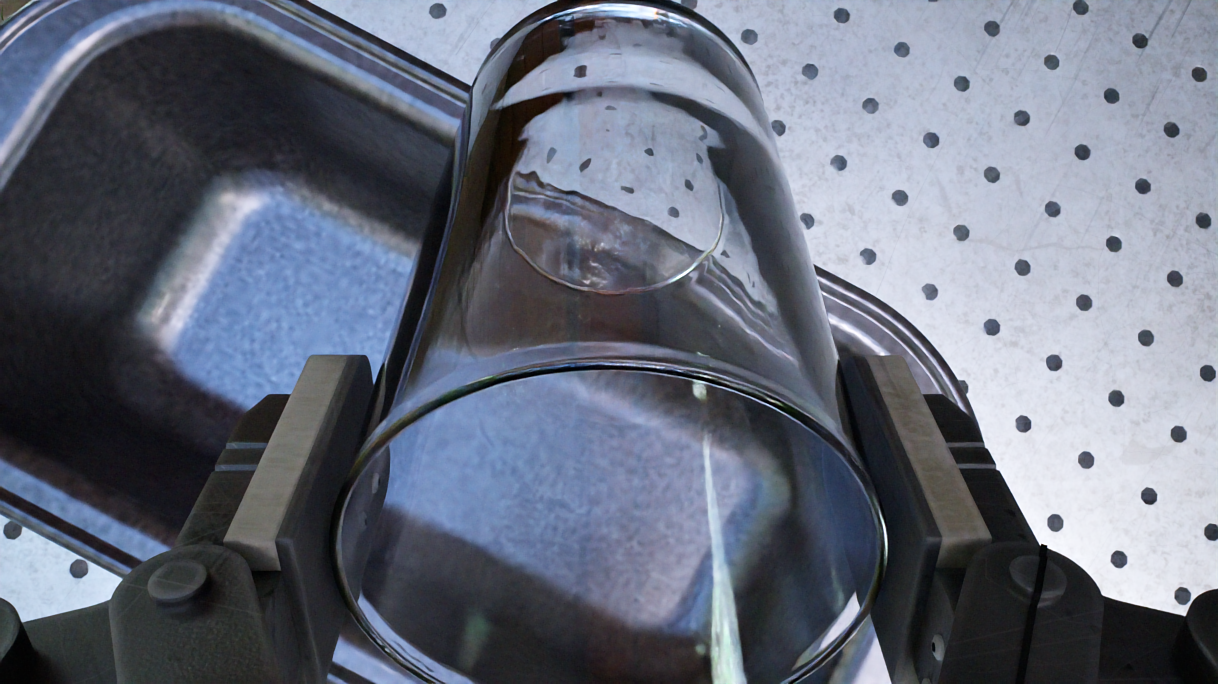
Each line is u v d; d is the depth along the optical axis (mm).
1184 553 347
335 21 269
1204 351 357
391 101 270
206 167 329
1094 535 346
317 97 286
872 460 118
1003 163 362
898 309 352
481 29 357
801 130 359
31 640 91
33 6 264
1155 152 366
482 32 357
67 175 281
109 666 89
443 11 364
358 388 124
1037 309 355
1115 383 354
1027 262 358
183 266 334
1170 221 363
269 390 335
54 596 324
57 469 254
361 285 342
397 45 354
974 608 90
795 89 361
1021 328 354
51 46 265
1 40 263
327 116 296
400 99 269
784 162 357
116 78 279
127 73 280
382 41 269
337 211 342
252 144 331
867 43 365
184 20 271
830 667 261
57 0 266
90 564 326
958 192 359
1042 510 346
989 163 362
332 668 248
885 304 268
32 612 323
